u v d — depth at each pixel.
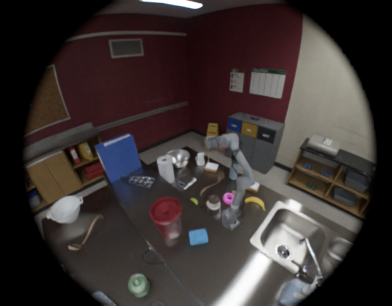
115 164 1.181
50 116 2.092
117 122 2.927
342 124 1.967
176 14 2.707
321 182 2.458
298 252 1.017
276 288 0.597
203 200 1.232
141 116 3.244
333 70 1.778
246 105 2.983
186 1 2.010
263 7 1.999
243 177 0.739
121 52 2.498
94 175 2.663
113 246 0.916
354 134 1.889
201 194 1.240
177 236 0.836
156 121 3.591
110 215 1.116
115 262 0.833
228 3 2.107
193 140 4.066
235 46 2.621
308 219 1.038
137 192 1.120
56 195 2.206
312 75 2.003
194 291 0.611
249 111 2.990
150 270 0.806
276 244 1.086
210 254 0.750
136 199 1.064
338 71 1.735
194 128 4.412
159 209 0.805
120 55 2.501
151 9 2.258
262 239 1.093
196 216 0.943
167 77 3.352
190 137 4.218
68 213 1.090
